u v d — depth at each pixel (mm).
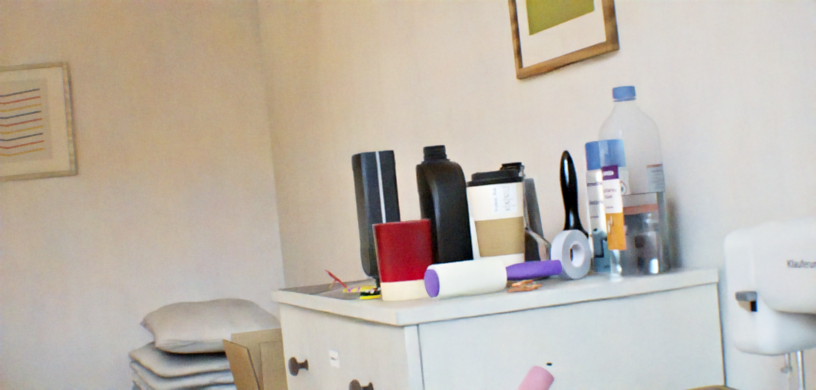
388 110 3264
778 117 1656
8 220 4321
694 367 1796
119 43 4465
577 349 1742
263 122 4610
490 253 1853
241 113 4587
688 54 1862
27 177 4332
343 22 3584
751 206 1738
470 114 2726
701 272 1796
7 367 4294
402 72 3131
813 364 1620
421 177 1971
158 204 4483
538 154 2412
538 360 1724
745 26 1709
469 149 2750
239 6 4602
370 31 3350
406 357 1671
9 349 4300
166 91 4509
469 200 2777
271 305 4589
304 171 4168
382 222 1982
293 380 2338
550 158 2362
